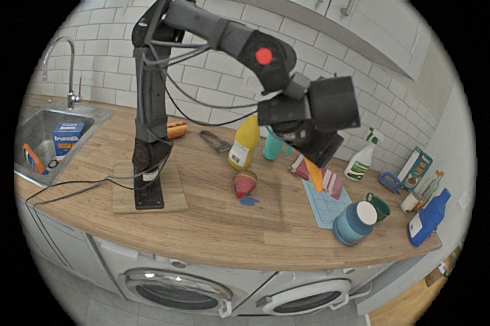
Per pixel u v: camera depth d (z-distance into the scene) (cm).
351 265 54.3
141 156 43.4
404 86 81.3
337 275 72.5
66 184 41.8
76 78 69.0
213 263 45.2
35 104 60.0
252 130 63.6
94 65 67.7
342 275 73.6
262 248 49.9
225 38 25.6
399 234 70.4
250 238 51.4
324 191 76.9
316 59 75.8
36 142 60.7
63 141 57.1
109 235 38.6
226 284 67.4
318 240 57.1
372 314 120.1
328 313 119.8
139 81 33.7
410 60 43.8
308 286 72.4
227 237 49.5
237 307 91.0
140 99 35.4
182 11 25.9
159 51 33.4
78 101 65.8
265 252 49.1
